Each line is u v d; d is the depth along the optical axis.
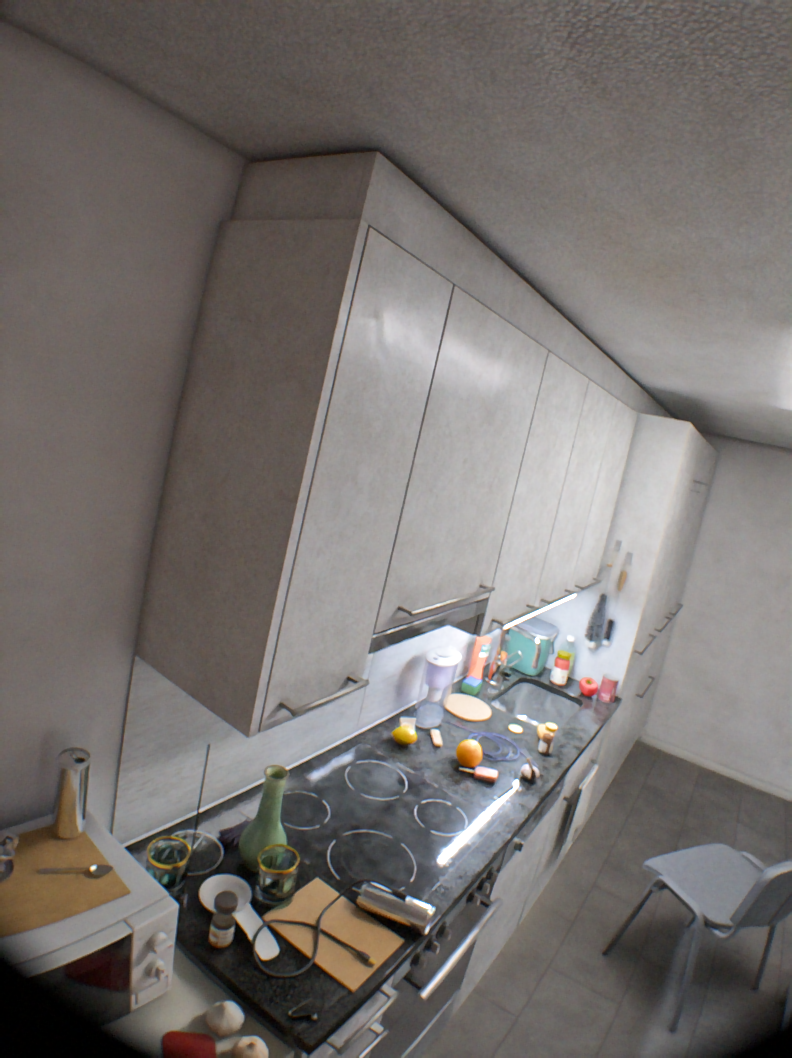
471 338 1.219
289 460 0.900
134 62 0.745
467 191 0.988
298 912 1.076
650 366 2.174
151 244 0.935
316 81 0.728
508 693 2.520
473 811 1.560
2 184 0.721
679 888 1.916
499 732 2.052
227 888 1.084
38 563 0.888
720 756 3.869
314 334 0.893
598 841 2.870
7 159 0.717
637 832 3.007
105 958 0.721
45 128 0.747
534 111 0.693
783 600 3.761
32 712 0.919
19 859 0.812
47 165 0.765
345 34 0.613
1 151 0.707
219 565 0.966
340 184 0.916
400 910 1.097
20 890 0.752
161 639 1.035
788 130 0.590
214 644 0.960
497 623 1.674
